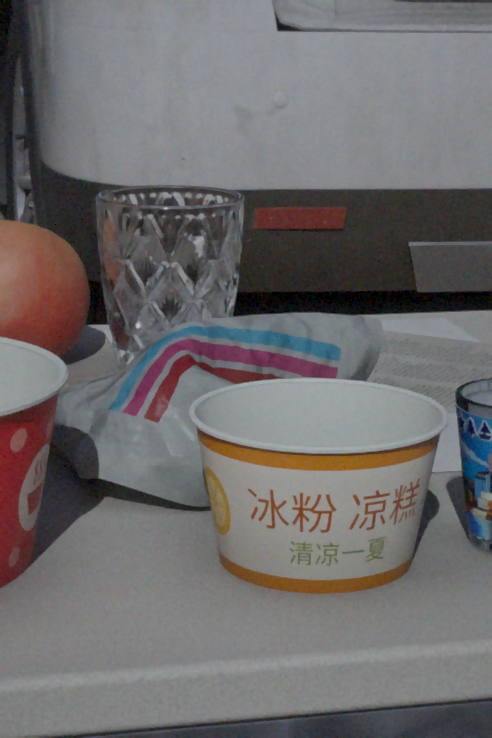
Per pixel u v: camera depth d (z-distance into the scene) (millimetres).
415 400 665
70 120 2505
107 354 963
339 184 2450
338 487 603
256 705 566
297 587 620
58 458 774
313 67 2394
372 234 2501
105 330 1017
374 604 611
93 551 659
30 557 644
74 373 921
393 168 2447
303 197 2452
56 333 909
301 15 2431
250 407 678
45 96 2623
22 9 2799
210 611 603
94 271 2625
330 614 601
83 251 2608
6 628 586
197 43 2371
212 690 561
